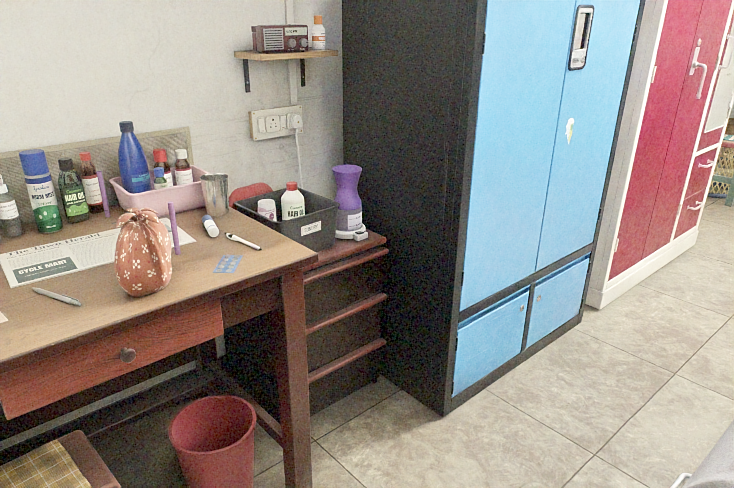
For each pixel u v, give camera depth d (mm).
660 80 2113
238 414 1538
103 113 1438
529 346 2085
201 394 1888
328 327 1691
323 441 1710
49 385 936
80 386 974
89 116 1418
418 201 1615
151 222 1063
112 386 1638
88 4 1337
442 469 1611
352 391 1873
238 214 1451
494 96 1442
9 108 1297
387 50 1544
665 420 1808
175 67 1524
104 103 1432
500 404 1874
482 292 1720
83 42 1356
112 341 987
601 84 1808
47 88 1335
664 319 2389
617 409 1856
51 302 1021
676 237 2869
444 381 1746
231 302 1158
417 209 1627
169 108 1549
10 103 1295
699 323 2361
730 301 2539
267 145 1803
